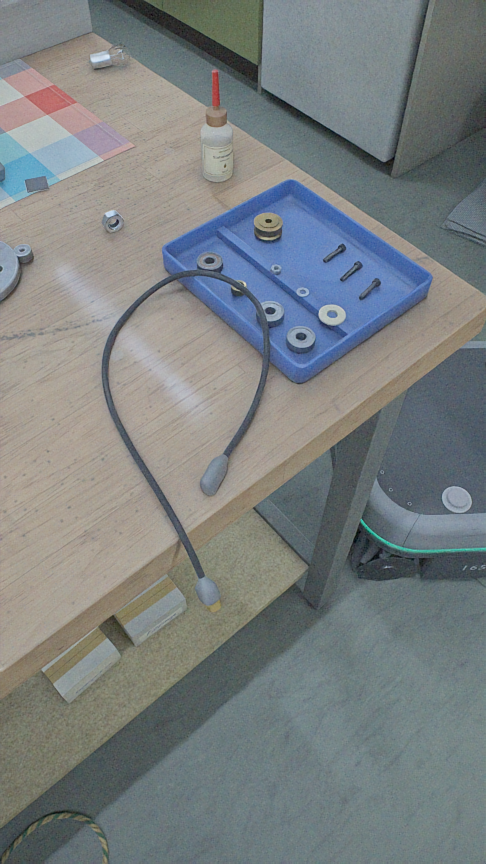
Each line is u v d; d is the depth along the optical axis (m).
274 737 1.086
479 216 1.821
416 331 0.518
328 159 1.980
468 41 1.717
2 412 0.470
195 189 0.614
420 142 1.891
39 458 0.449
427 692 1.129
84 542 0.415
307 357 0.498
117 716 0.972
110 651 0.976
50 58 0.750
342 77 1.841
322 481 1.359
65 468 0.445
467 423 1.143
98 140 0.656
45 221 0.587
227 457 0.441
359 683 1.136
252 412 0.463
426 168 1.963
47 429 0.462
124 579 0.403
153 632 1.035
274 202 0.595
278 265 0.536
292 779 1.051
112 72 0.732
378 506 1.058
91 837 1.002
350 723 1.100
